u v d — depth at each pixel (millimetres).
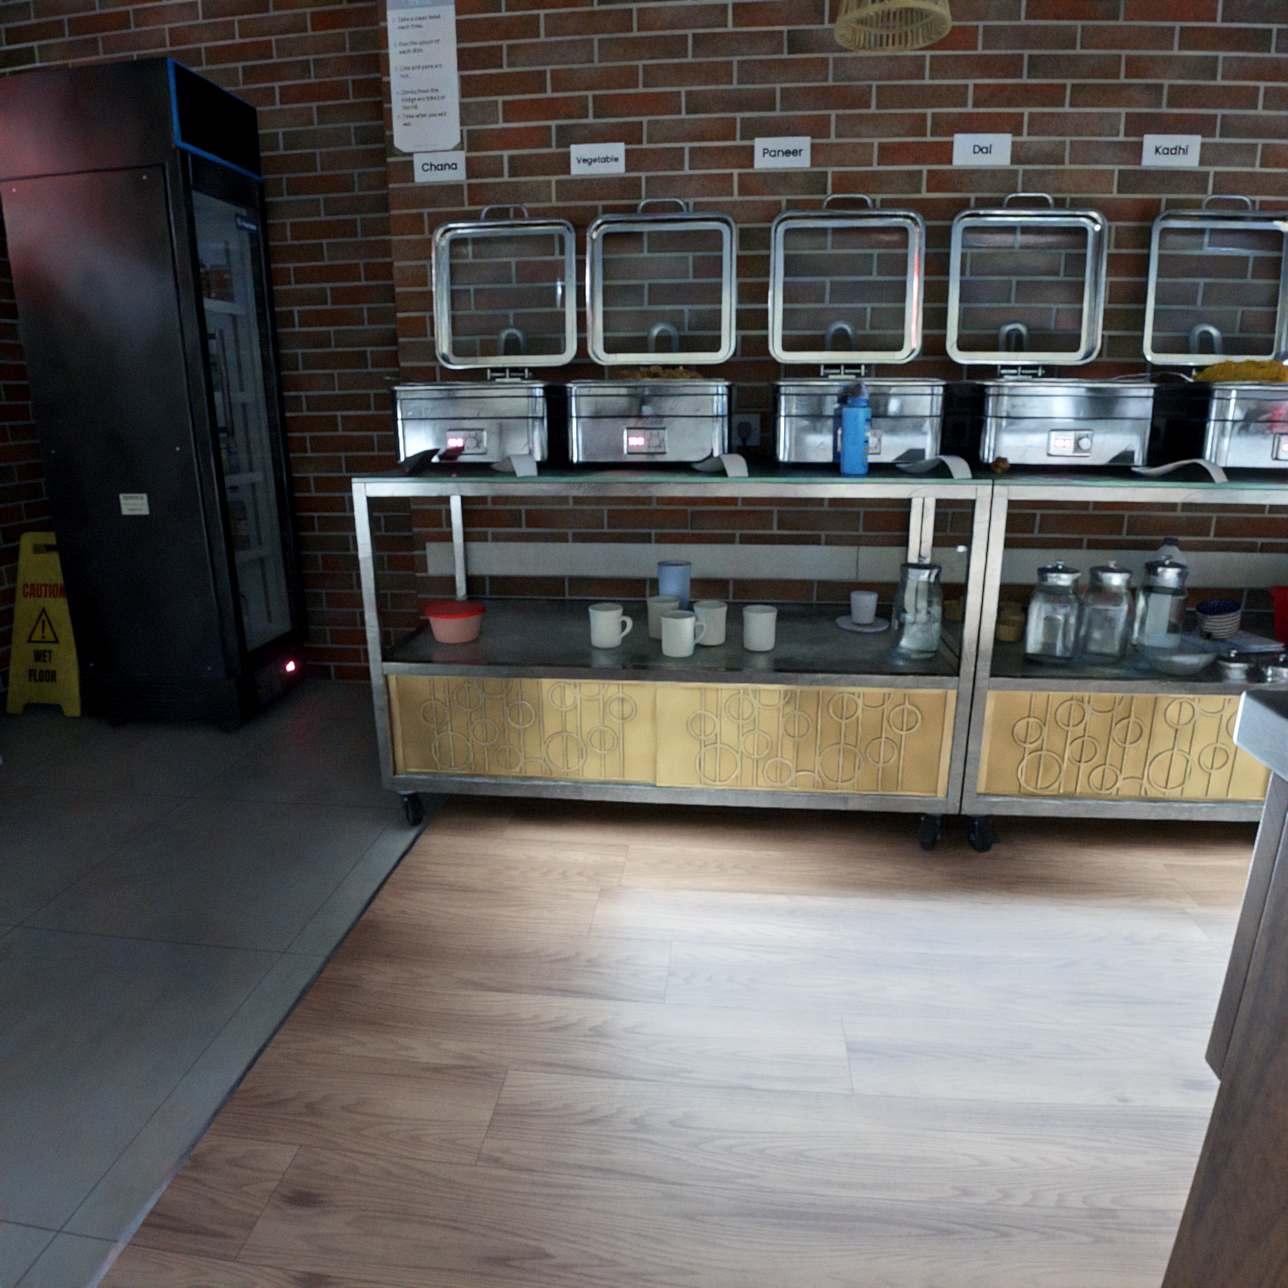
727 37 2132
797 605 2461
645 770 1984
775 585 2510
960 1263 984
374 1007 1443
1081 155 2116
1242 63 2013
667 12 2130
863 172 2185
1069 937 1610
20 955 1560
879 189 2192
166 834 2028
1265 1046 374
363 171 2654
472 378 2440
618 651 2026
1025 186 2151
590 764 1995
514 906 1741
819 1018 1412
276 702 2939
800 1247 1012
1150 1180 1082
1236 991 404
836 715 1882
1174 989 1452
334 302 2773
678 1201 1079
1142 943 1583
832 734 1895
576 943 1620
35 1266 965
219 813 2136
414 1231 1035
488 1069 1306
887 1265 986
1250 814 1830
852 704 1871
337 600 3059
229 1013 1421
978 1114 1205
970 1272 972
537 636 2160
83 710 2864
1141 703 1816
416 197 2320
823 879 1830
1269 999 374
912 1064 1305
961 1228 1030
